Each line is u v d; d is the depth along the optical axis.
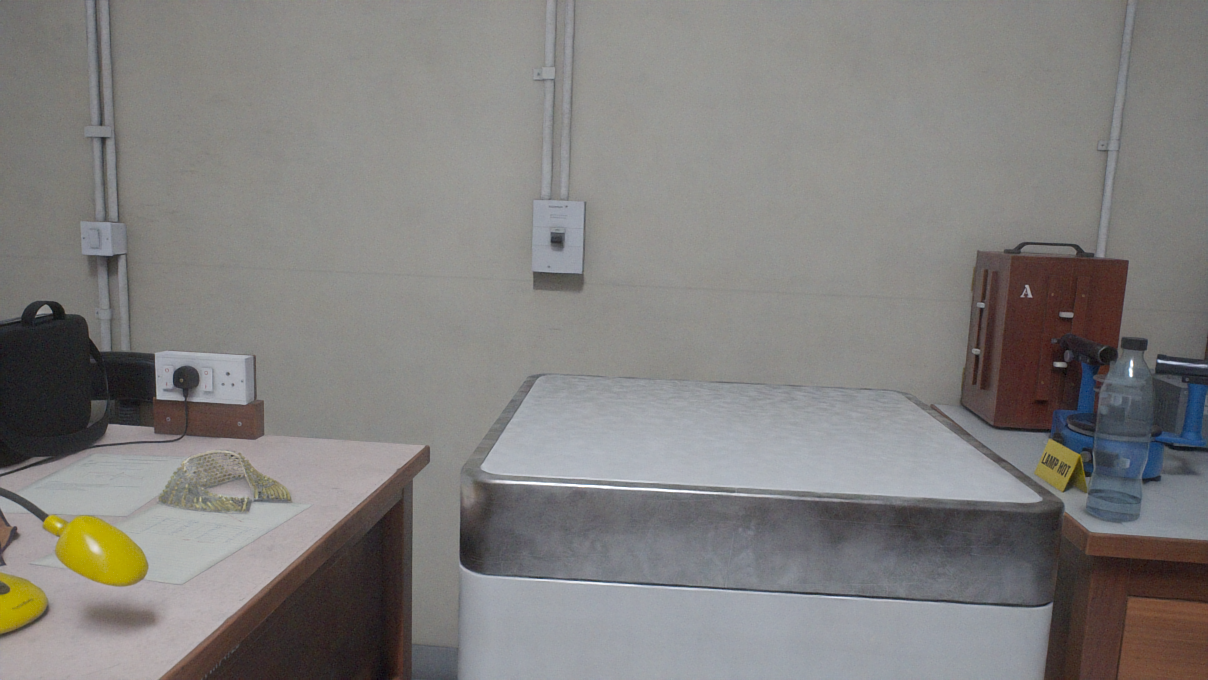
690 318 2.289
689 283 2.276
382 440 2.429
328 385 2.422
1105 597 1.368
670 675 1.112
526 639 1.116
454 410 2.394
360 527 1.329
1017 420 1.959
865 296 2.234
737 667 1.105
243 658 1.124
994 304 2.000
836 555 1.077
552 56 2.206
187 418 1.644
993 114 2.138
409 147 2.302
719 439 1.316
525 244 2.307
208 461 1.393
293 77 2.308
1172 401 1.846
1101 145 2.116
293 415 2.446
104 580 0.872
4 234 2.459
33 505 0.906
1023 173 2.151
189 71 2.335
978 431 1.949
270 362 2.430
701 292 2.276
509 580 1.105
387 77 2.281
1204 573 1.352
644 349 2.314
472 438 2.400
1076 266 1.899
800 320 2.260
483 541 1.101
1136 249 2.149
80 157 2.402
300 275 2.384
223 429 1.663
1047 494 1.113
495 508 1.092
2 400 1.419
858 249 2.219
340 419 2.433
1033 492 1.116
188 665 0.875
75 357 1.604
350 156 2.322
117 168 2.395
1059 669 1.554
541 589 1.105
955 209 2.180
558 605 1.107
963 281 2.203
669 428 1.371
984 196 2.168
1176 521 1.399
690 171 2.235
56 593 1.005
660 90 2.213
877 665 1.095
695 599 1.095
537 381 1.696
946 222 2.187
